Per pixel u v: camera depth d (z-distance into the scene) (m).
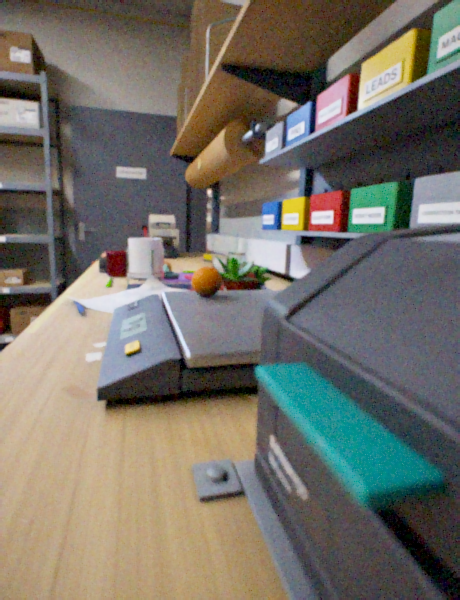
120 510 0.205
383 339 0.132
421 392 0.103
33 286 2.873
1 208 2.979
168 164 3.283
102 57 3.097
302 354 0.164
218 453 0.261
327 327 0.161
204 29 1.201
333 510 0.139
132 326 0.463
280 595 0.160
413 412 0.098
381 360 0.124
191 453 0.260
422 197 0.435
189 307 0.514
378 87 0.506
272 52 0.863
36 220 3.196
